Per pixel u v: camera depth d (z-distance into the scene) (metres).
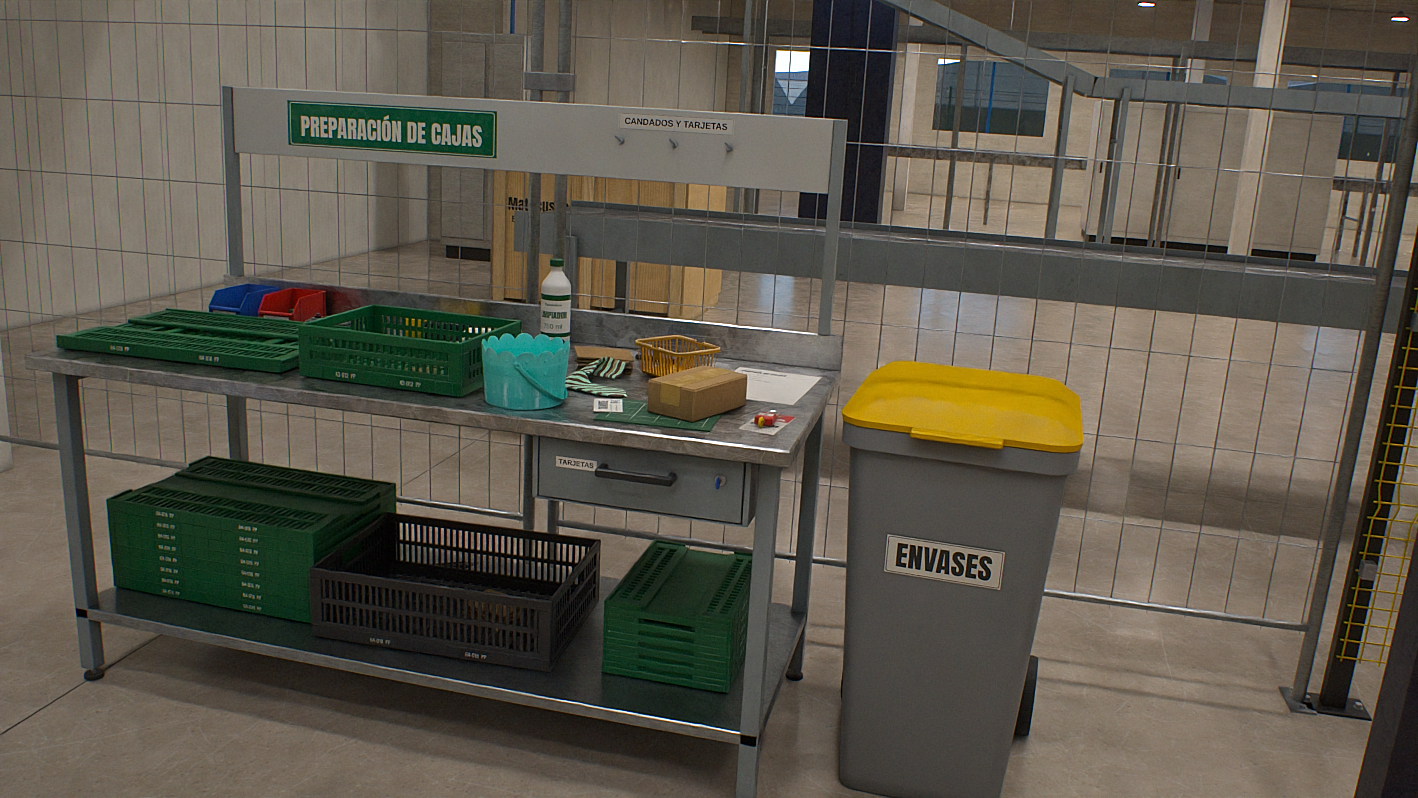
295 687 2.813
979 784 2.424
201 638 2.655
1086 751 2.735
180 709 2.675
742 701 2.351
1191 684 3.098
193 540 2.749
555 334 2.877
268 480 3.027
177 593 2.800
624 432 2.219
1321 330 9.209
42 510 3.834
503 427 2.279
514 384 2.297
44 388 5.322
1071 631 3.392
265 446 4.671
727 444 2.175
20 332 6.438
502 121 2.886
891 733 2.452
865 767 2.494
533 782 2.486
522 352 2.460
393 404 2.327
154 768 2.434
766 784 2.532
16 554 3.468
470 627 2.742
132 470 4.286
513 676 2.543
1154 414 6.085
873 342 7.574
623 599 2.558
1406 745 1.944
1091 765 2.674
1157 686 3.077
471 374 2.416
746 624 2.657
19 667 2.806
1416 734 1.935
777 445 2.179
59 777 2.374
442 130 2.929
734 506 2.230
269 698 2.753
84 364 2.493
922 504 2.287
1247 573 3.919
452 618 2.577
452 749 2.592
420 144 2.953
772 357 2.873
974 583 2.299
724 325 2.883
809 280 10.195
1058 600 3.612
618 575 3.613
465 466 4.576
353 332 2.410
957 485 2.255
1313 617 2.952
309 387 2.395
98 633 2.767
